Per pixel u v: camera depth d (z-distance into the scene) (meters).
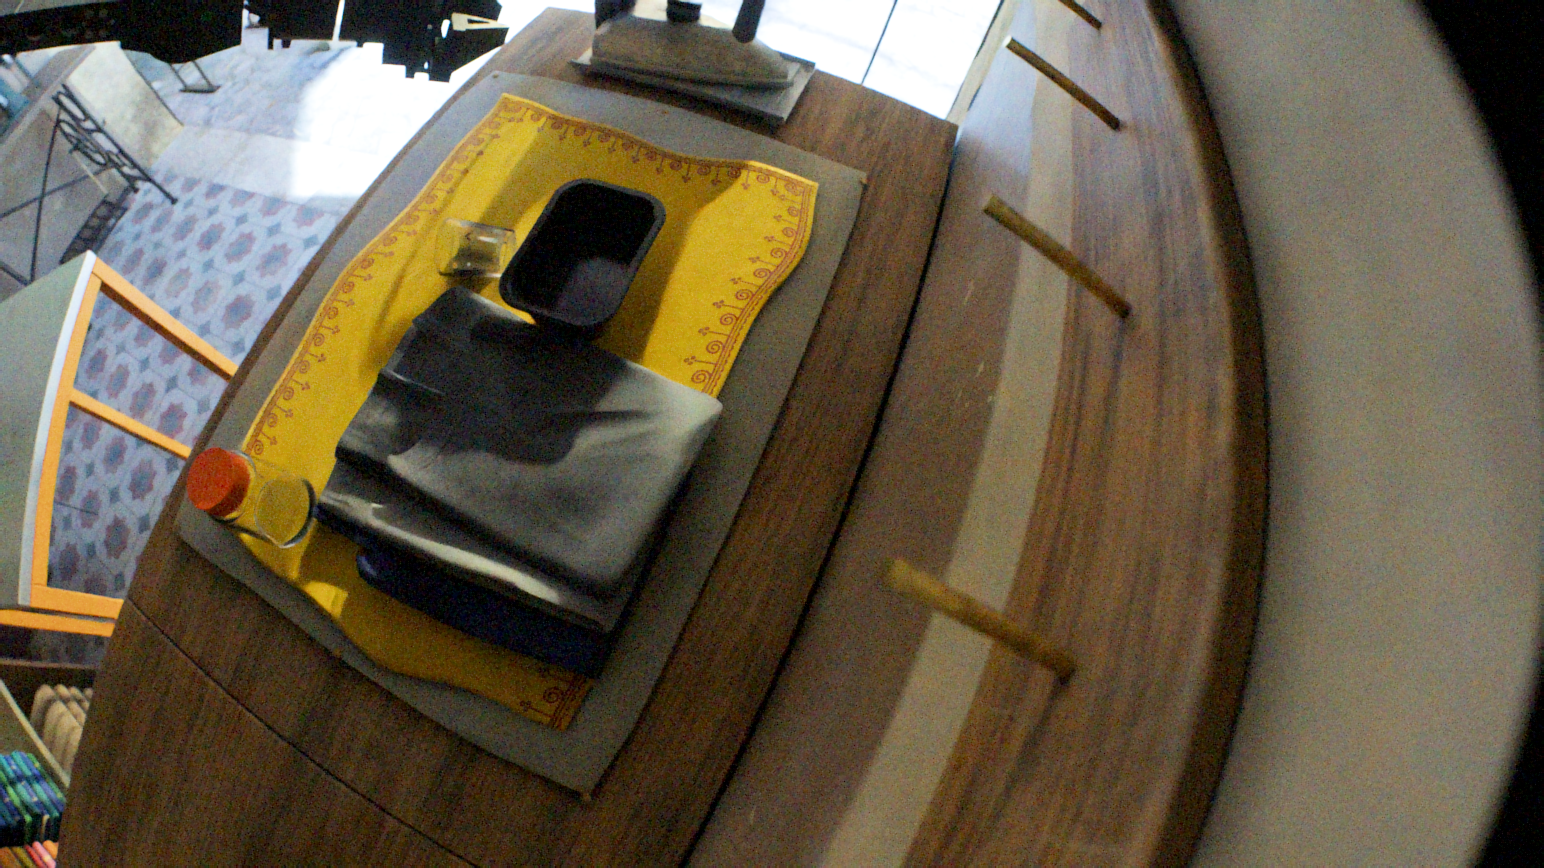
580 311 0.459
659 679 0.396
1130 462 0.094
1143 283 0.104
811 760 0.248
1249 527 0.061
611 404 0.409
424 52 0.319
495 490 0.390
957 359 0.297
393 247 0.485
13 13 0.131
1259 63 0.067
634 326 0.455
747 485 0.423
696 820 0.369
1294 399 0.061
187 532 0.425
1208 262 0.078
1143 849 0.051
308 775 0.378
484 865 0.361
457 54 0.318
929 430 0.303
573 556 0.375
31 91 0.932
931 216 0.498
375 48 1.817
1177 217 0.092
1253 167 0.075
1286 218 0.065
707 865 0.313
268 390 0.458
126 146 1.568
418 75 1.736
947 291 0.377
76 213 1.496
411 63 0.311
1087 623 0.090
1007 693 0.107
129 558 1.283
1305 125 0.054
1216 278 0.075
